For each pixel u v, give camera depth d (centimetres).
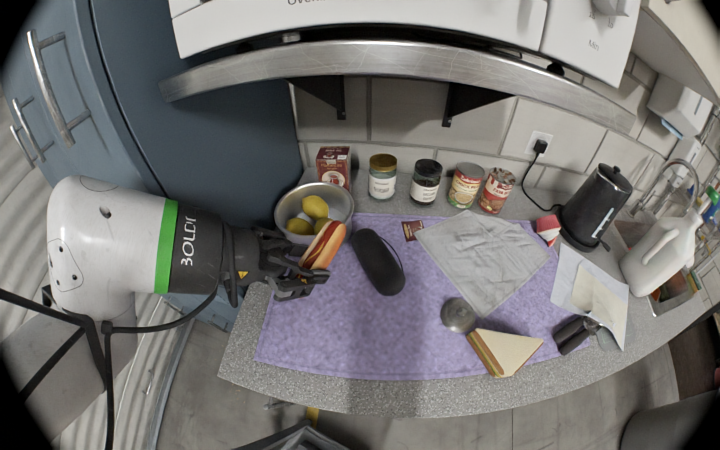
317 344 32.6
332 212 54.1
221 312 59.2
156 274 13.6
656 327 22.9
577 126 46.3
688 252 16.5
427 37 38.5
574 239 44.9
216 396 79.0
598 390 65.3
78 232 7.7
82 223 8.1
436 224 51.7
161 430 52.4
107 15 5.9
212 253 18.1
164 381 72.5
